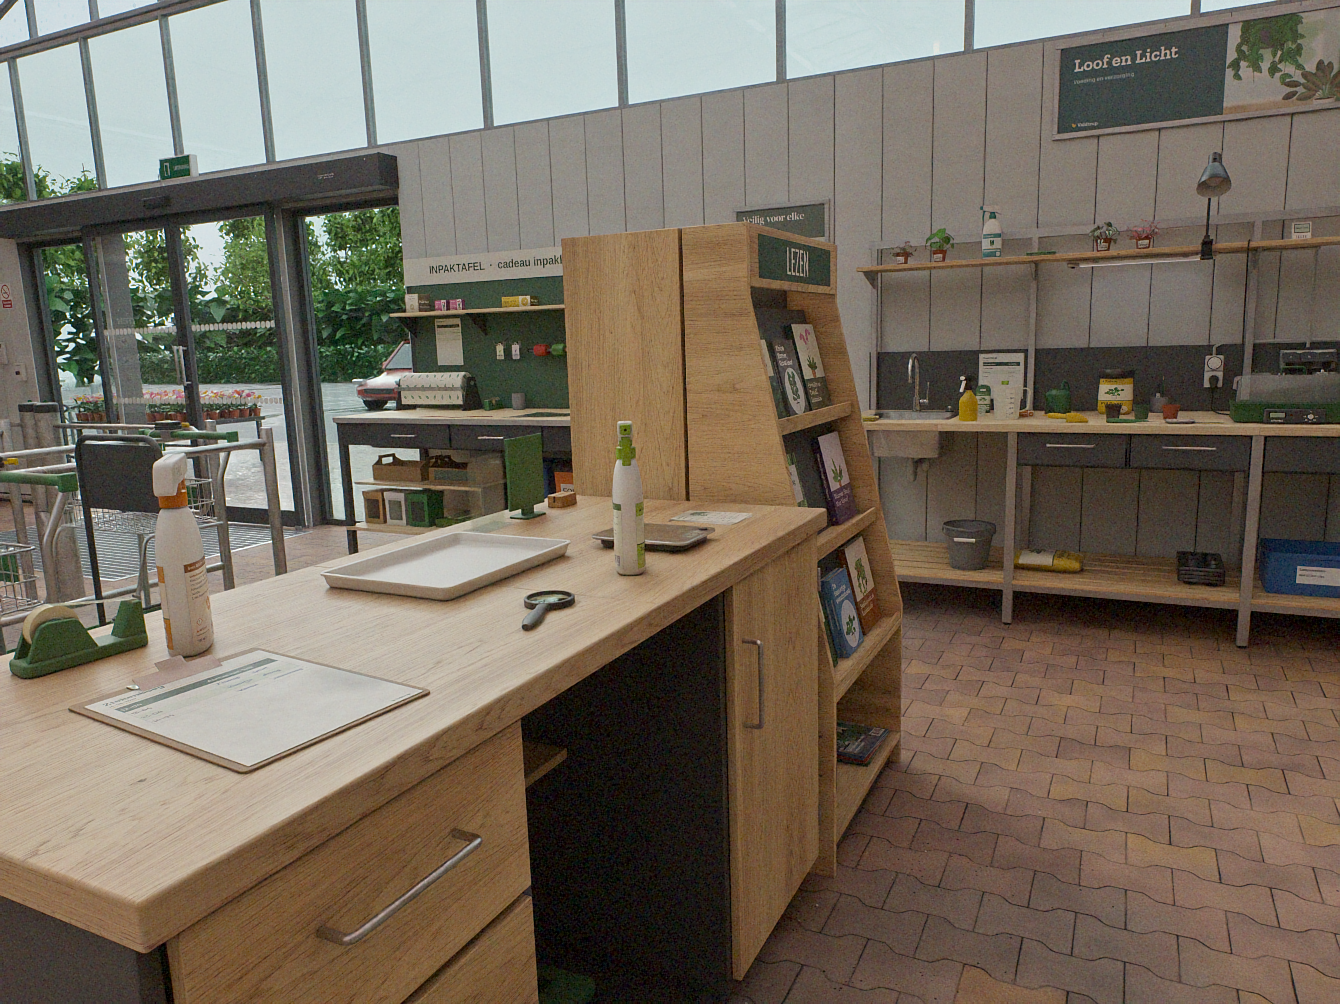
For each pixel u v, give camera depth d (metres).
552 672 1.103
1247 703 3.221
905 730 3.091
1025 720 3.139
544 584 1.480
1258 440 3.613
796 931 2.065
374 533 6.690
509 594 1.427
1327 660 3.604
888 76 4.656
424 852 0.933
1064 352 4.477
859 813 2.564
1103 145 4.294
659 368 2.235
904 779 2.752
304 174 6.236
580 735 1.799
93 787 0.829
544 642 1.192
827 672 2.176
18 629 4.578
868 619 2.664
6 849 0.728
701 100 5.114
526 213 5.721
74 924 0.691
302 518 6.925
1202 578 3.914
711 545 1.722
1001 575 4.199
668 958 1.796
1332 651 3.700
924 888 2.209
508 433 5.113
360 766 0.854
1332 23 3.848
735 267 2.107
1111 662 3.656
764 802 1.823
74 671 1.138
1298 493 4.186
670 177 5.263
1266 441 3.594
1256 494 3.647
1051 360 4.509
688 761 1.699
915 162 4.669
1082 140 4.327
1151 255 4.163
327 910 0.822
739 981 1.910
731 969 1.797
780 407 2.322
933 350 4.786
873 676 2.848
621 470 1.497
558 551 1.650
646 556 1.650
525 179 5.683
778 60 4.953
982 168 4.537
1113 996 1.833
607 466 2.347
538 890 1.916
